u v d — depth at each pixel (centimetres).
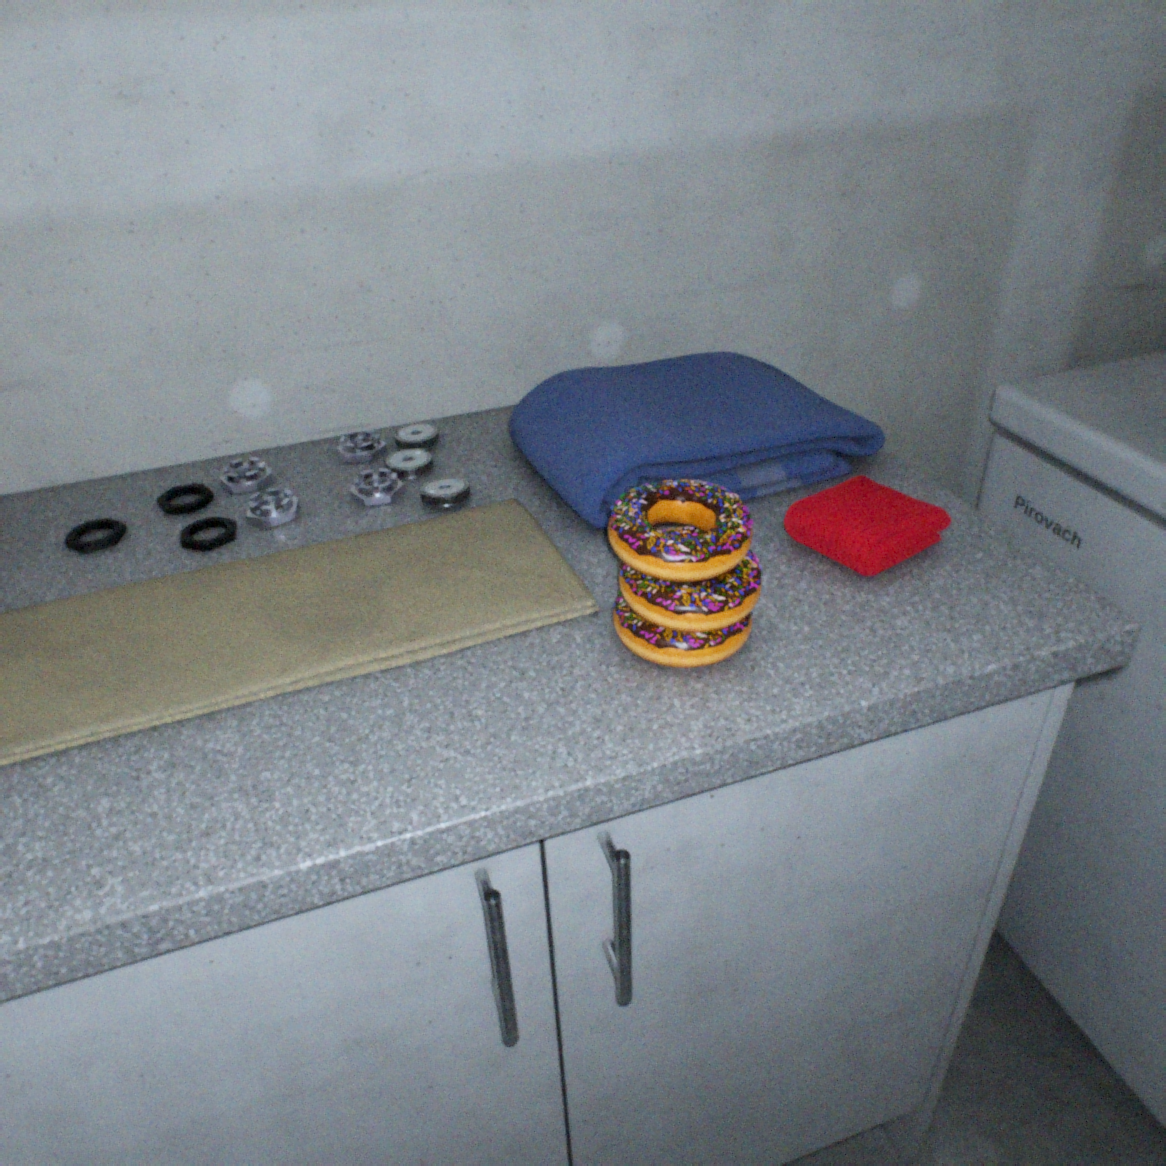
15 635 74.5
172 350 95.4
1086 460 111.0
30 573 84.0
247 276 94.1
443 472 96.9
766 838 76.4
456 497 89.5
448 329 103.7
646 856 72.5
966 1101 131.6
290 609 76.0
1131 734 114.2
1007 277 125.0
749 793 72.7
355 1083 75.3
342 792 60.4
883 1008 99.1
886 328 122.8
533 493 92.3
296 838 57.4
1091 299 131.8
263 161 89.3
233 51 84.1
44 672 70.5
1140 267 131.7
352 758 62.9
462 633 72.1
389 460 96.8
